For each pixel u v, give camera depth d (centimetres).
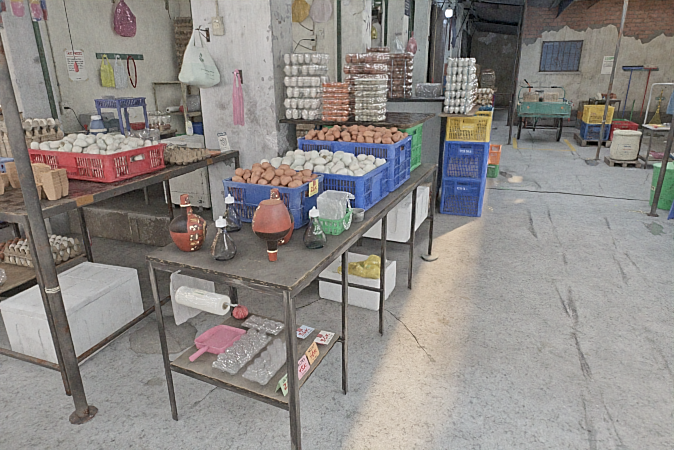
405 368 224.4
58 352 199.9
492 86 1330.0
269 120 312.5
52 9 394.6
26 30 361.7
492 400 202.0
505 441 179.7
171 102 548.9
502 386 210.8
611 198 511.8
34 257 184.7
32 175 160.9
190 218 167.5
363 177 206.4
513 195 528.7
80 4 419.7
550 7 1008.9
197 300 151.5
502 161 723.9
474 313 274.2
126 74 479.2
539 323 262.6
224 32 303.9
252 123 318.0
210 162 290.6
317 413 195.6
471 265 341.3
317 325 263.3
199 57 293.9
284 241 175.8
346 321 194.7
